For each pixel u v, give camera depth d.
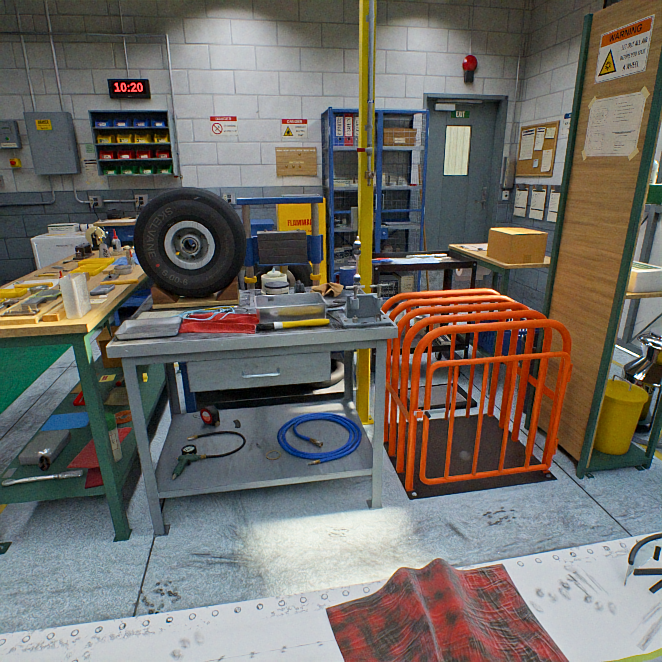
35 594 1.435
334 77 4.035
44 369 3.143
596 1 3.336
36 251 3.581
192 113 3.937
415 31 4.020
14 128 3.678
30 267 4.123
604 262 1.770
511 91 4.339
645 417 2.164
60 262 2.336
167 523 1.743
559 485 1.933
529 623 0.471
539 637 0.456
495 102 4.459
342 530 1.705
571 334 1.992
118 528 1.642
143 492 1.917
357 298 1.534
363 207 2.051
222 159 4.103
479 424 1.817
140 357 1.447
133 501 1.863
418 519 1.755
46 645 0.453
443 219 4.771
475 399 2.687
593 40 1.733
